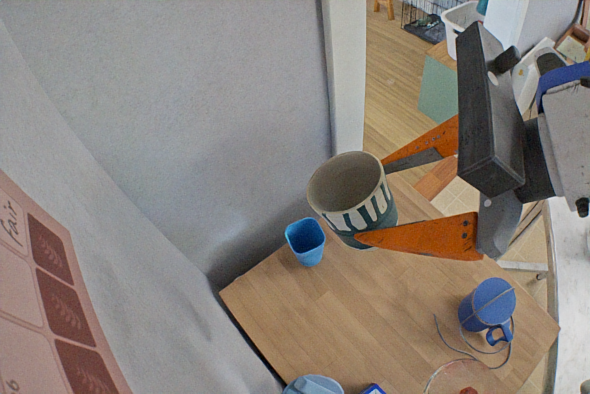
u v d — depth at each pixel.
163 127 0.431
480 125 0.150
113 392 0.102
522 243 1.455
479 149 0.144
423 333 0.550
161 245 0.487
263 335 0.584
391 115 2.044
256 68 0.471
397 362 0.526
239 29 0.407
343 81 0.590
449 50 1.618
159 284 0.328
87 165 0.328
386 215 0.320
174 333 0.259
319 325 0.586
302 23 0.465
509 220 0.196
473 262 0.615
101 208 0.293
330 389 0.313
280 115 0.572
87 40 0.282
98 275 0.190
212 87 0.444
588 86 0.142
